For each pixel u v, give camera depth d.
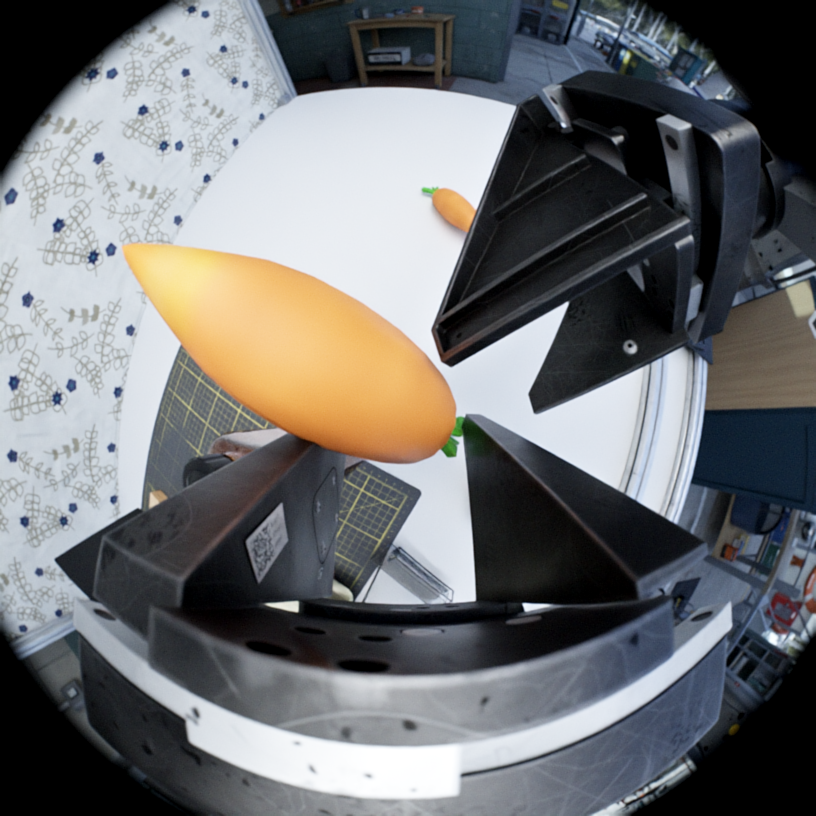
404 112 0.334
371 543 0.306
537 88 1.201
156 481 0.328
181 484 0.324
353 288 0.321
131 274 0.281
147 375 0.338
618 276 0.089
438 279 0.315
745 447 0.430
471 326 0.066
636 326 0.081
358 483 0.309
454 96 0.331
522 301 0.056
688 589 0.970
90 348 0.237
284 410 0.054
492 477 0.074
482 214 0.062
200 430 0.324
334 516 0.086
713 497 1.011
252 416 0.319
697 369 0.264
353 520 0.308
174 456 0.326
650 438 0.263
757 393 0.373
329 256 0.324
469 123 0.325
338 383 0.054
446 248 0.317
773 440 0.281
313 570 0.059
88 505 0.245
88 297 0.201
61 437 0.187
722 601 0.888
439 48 0.765
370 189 0.326
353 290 0.320
